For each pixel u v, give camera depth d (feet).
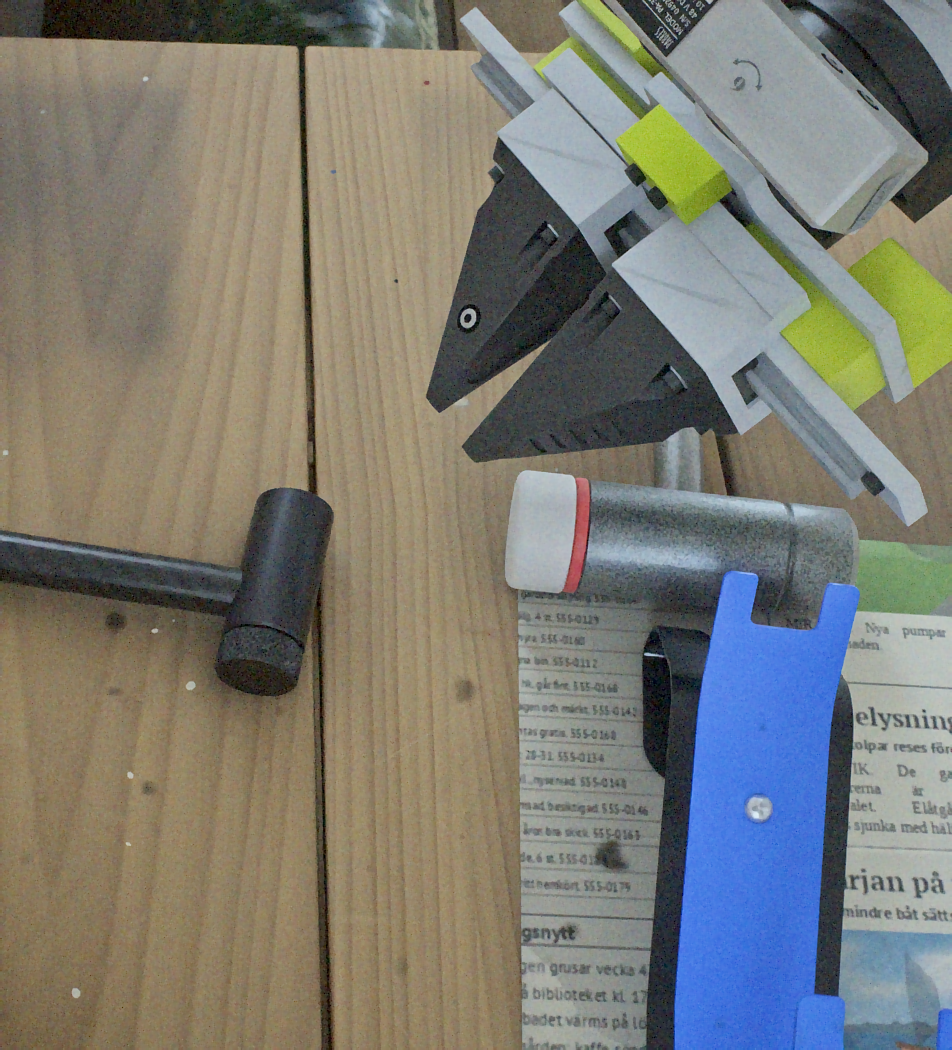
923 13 1.199
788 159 1.058
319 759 2.191
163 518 1.504
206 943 1.279
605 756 1.411
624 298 1.246
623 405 1.240
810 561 1.426
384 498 1.544
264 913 1.298
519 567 1.422
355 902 1.311
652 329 1.225
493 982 1.286
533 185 1.320
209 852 1.322
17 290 1.642
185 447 1.553
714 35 1.080
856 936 1.341
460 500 1.552
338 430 1.584
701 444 1.530
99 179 1.744
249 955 1.277
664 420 1.267
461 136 1.845
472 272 1.354
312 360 1.642
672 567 1.423
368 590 1.483
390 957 1.288
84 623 1.431
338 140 1.819
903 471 1.128
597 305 1.268
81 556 1.398
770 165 1.065
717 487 1.596
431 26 4.065
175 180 1.756
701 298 1.209
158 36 4.932
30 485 1.508
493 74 1.441
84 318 1.631
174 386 1.594
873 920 1.351
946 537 1.594
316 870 1.326
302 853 1.331
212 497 1.523
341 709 1.410
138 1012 1.242
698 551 1.421
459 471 1.572
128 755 1.363
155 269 1.679
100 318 1.633
